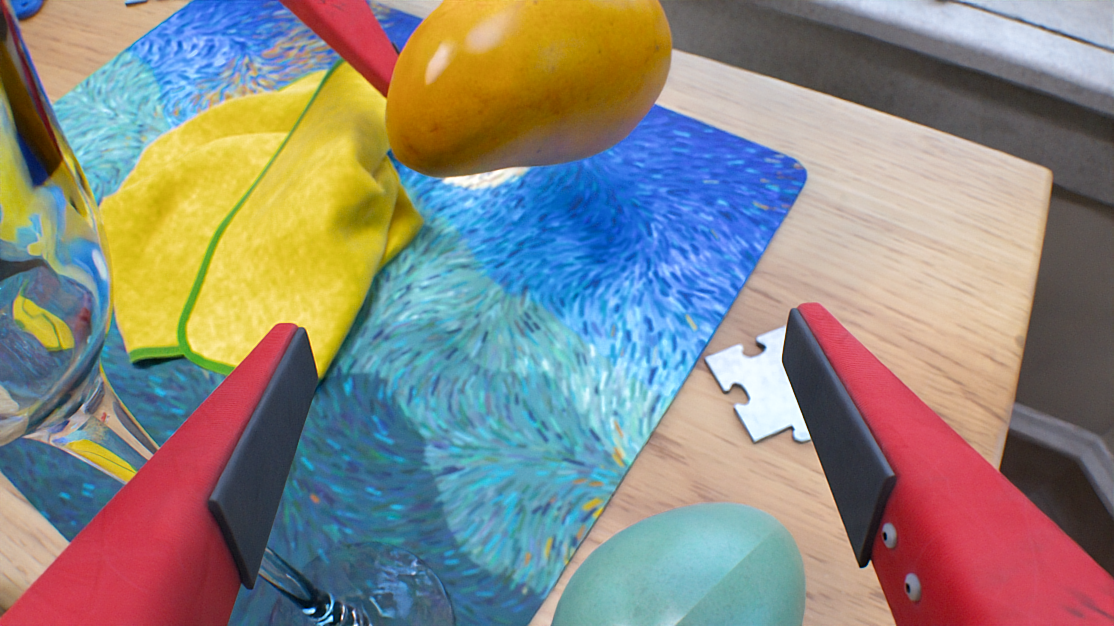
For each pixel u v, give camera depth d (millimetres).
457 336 283
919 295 286
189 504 73
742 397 266
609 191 321
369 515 245
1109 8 535
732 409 263
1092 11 532
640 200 317
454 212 319
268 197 299
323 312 274
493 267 301
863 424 81
